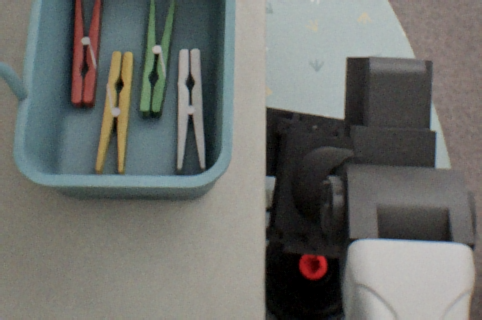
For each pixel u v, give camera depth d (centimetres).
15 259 51.6
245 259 51.7
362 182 52.8
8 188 53.4
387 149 58.0
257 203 53.1
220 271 51.4
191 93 55.7
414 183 52.9
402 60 59.1
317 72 94.5
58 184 47.2
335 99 93.2
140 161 53.8
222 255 51.8
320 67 94.7
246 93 56.0
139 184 47.2
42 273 51.3
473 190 176.9
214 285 51.1
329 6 97.8
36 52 50.6
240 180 53.7
